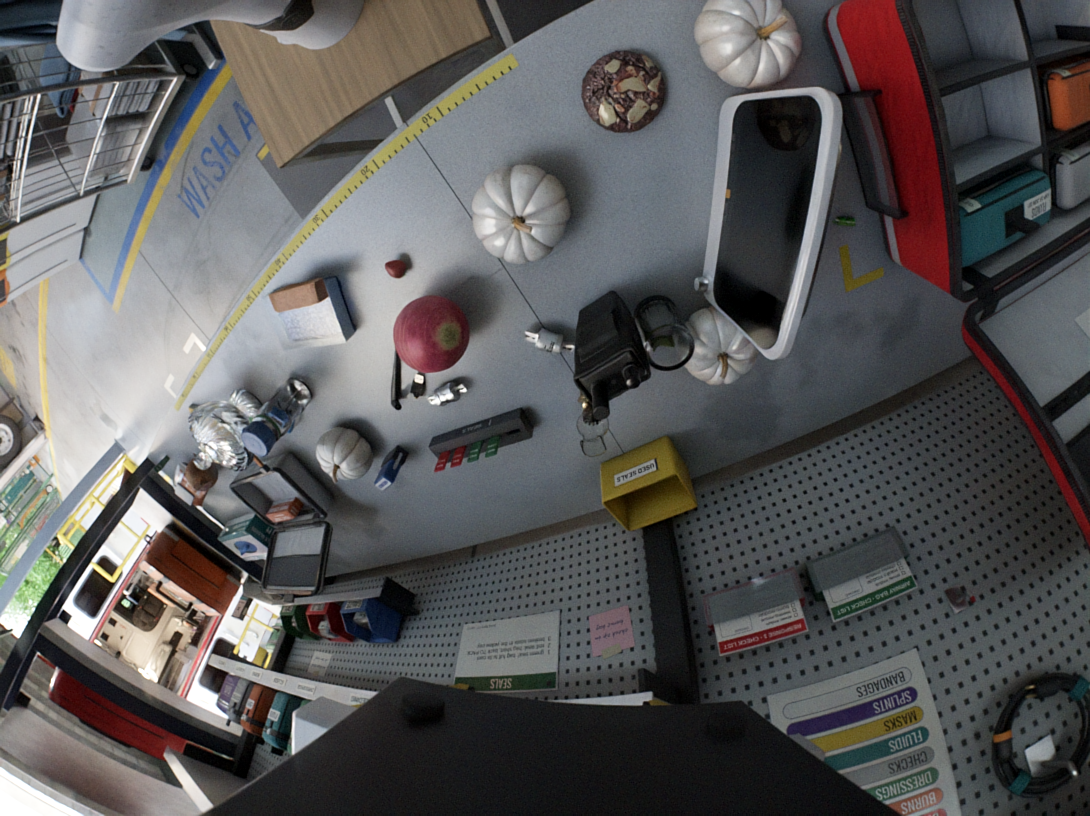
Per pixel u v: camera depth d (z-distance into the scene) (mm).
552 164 374
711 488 676
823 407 549
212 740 615
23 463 2176
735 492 640
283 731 465
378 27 368
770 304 300
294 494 766
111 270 1291
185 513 878
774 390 536
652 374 535
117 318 1488
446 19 368
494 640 666
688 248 421
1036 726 126
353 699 436
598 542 728
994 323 261
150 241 1219
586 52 297
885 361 485
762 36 225
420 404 593
